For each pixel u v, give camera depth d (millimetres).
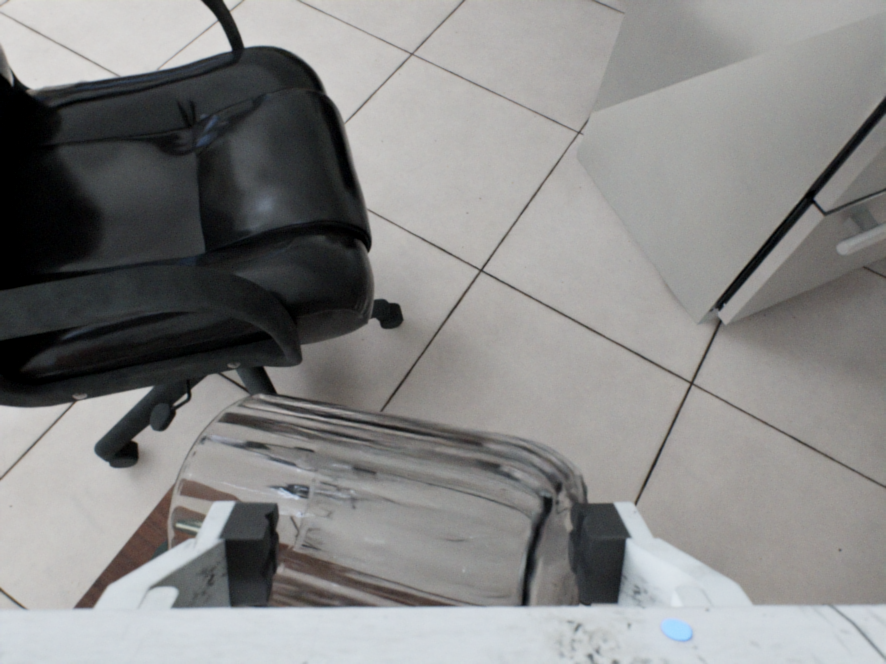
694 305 1439
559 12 1968
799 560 1249
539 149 1704
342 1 1935
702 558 1241
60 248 886
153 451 1276
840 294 1544
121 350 819
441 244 1546
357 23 1893
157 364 843
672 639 106
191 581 136
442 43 1874
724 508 1288
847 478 1332
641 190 1469
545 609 113
